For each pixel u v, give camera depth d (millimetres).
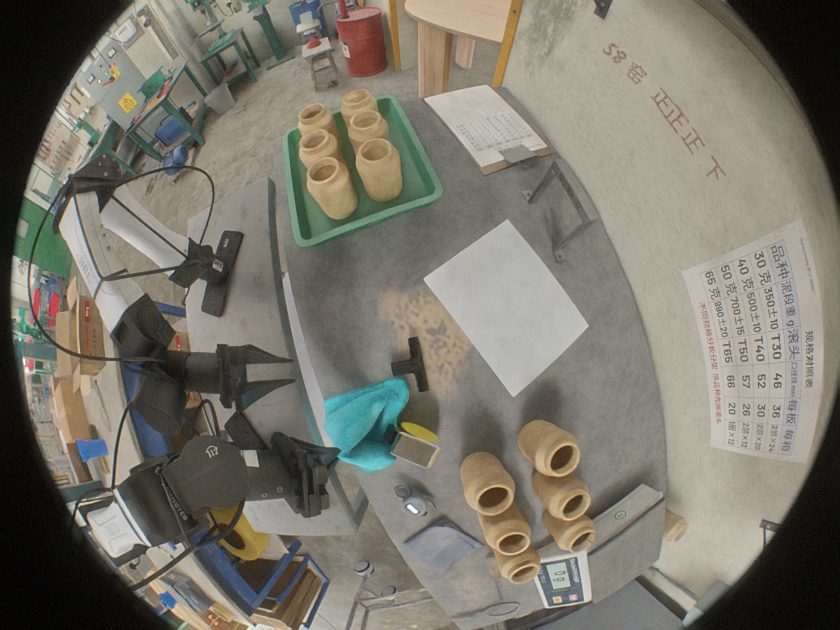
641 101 279
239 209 516
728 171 179
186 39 774
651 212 386
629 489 407
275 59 1755
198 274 371
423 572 373
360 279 497
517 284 498
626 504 363
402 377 464
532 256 510
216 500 103
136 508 70
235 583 403
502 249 511
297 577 750
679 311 380
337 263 502
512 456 436
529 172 551
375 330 479
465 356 472
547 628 359
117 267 164
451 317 485
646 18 139
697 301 326
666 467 412
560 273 505
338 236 498
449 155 554
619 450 431
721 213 224
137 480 80
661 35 143
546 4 294
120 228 194
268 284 482
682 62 147
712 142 185
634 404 451
